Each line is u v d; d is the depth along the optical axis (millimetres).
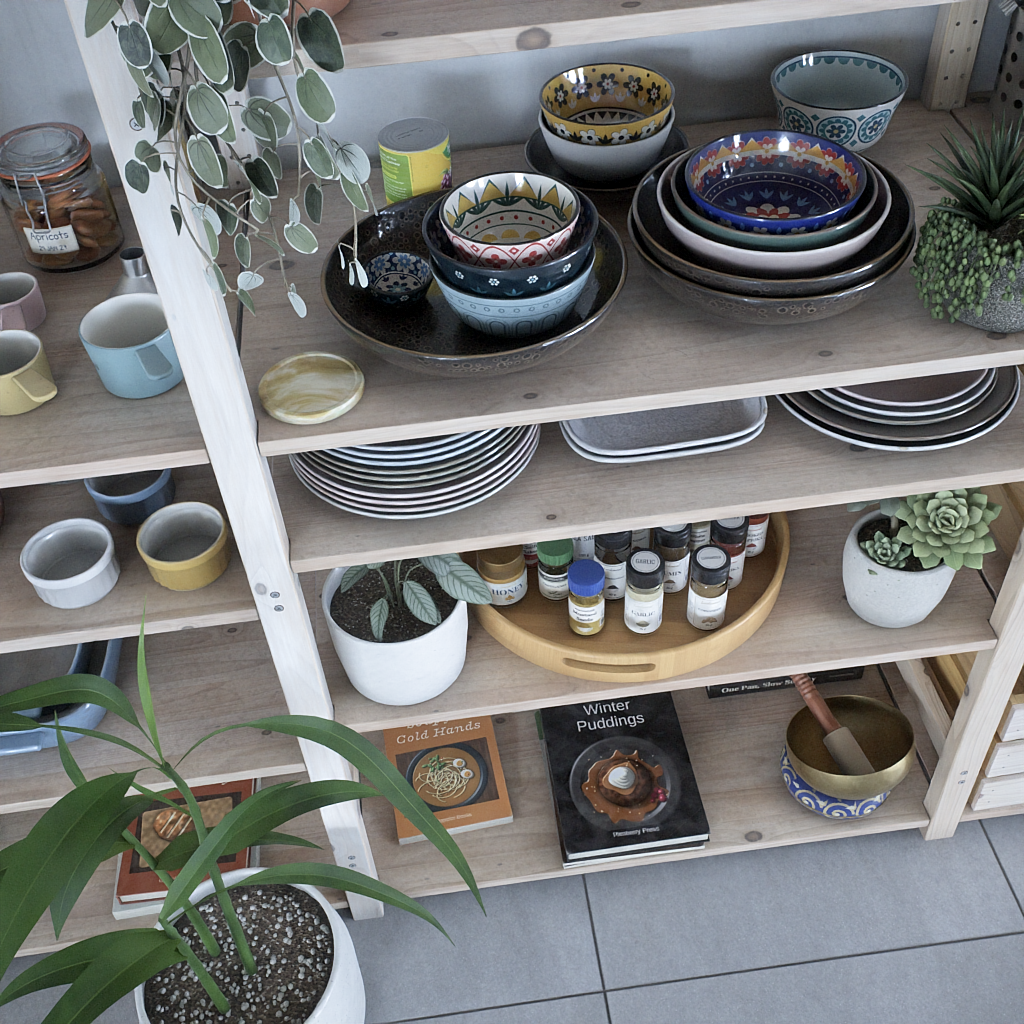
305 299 1230
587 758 1782
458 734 1846
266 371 1147
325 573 1563
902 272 1208
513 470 1217
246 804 1120
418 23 851
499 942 1683
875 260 1087
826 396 1262
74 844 956
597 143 1276
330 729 1065
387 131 1268
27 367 1091
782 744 1826
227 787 1767
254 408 1108
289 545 1208
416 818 1073
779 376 1102
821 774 1641
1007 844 1751
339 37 763
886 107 1296
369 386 1123
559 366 1130
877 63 1370
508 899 1728
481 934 1693
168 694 1516
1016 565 1363
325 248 1298
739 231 1090
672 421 1275
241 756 1443
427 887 1688
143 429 1095
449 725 1859
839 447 1263
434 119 1281
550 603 1493
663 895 1720
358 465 1168
